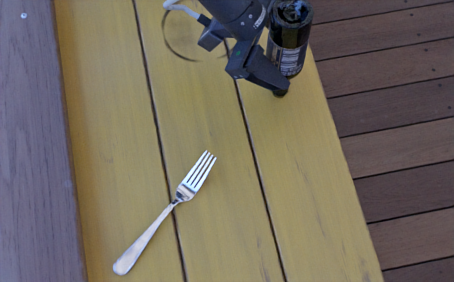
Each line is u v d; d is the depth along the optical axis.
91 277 0.891
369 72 2.154
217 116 1.000
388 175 1.994
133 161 0.966
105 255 0.904
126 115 1.000
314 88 1.023
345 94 2.119
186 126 0.992
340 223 0.927
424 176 1.993
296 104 1.010
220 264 0.900
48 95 0.956
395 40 2.210
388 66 2.165
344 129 2.061
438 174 1.997
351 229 0.923
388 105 2.100
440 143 2.043
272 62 0.912
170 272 0.895
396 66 2.165
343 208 0.937
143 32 1.066
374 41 2.207
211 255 0.905
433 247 1.897
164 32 1.067
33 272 0.842
